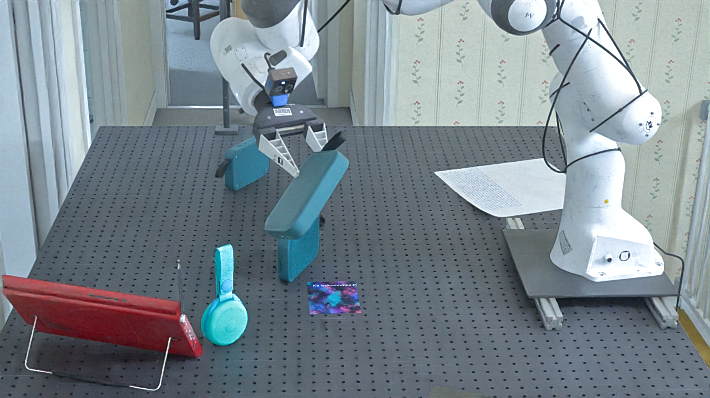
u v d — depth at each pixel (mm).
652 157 3529
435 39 3322
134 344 1919
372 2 4321
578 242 2145
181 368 1895
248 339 1982
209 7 6963
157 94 5500
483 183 2665
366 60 4420
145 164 2737
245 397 1814
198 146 2857
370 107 4498
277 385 1848
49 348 1941
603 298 2147
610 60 1974
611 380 1881
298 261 2191
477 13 3297
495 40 3335
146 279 2186
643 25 3347
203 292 2139
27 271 3354
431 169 2742
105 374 1869
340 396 1822
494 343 1985
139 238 2353
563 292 2091
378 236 2384
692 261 3691
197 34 6670
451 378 1878
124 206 2503
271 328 2019
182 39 6702
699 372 1909
